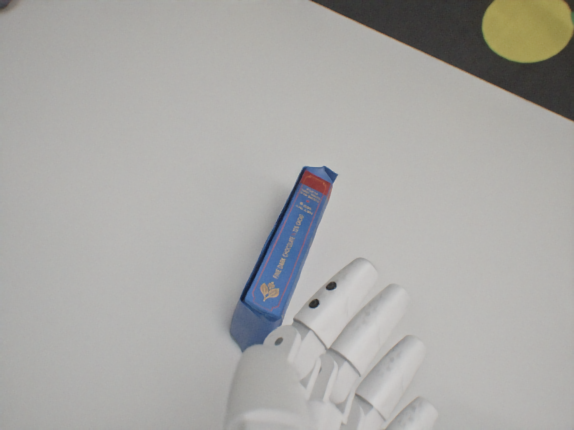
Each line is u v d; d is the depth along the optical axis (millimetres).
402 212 325
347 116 383
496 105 490
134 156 279
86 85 306
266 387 69
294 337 124
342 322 131
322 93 394
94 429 180
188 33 387
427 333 263
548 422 250
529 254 341
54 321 202
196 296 231
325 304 130
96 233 236
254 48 406
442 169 377
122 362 200
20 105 276
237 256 255
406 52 504
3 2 319
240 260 254
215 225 264
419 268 295
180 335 216
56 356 193
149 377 199
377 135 379
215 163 297
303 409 67
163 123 306
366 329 142
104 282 221
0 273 207
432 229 324
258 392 68
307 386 123
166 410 193
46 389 184
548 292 320
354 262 139
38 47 315
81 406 184
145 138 291
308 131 352
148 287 226
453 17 483
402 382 149
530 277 324
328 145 349
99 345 201
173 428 189
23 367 186
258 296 202
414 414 154
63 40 328
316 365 128
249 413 64
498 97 505
